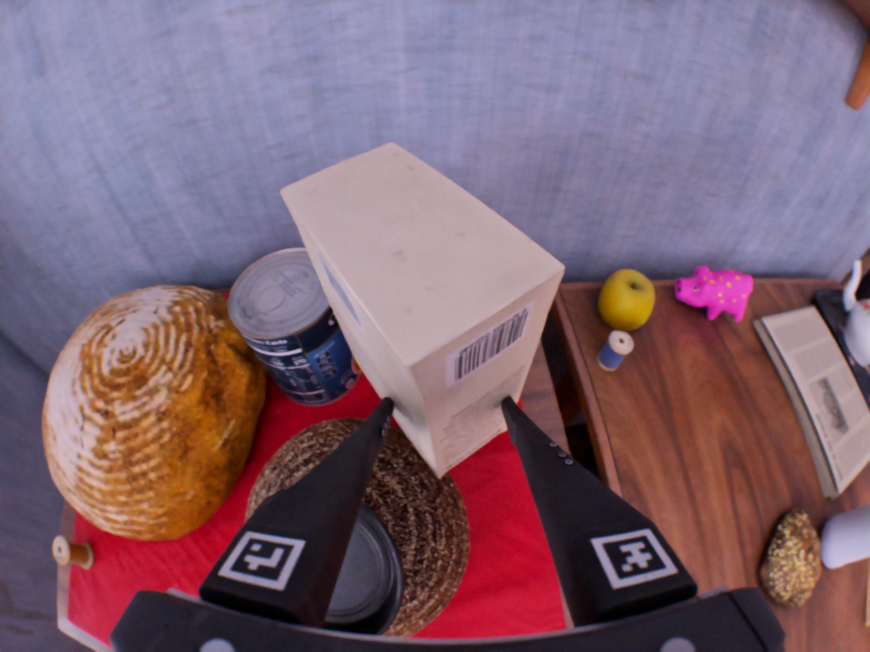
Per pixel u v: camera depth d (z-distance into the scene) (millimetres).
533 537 254
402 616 178
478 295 101
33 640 230
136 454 184
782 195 365
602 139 321
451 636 208
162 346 223
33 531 406
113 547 218
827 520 234
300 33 219
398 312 99
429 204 126
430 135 313
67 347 209
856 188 325
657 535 63
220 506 240
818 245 452
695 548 257
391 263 110
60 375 186
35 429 509
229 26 199
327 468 101
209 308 270
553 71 264
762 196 370
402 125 302
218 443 224
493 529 259
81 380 185
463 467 290
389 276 107
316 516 77
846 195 343
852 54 149
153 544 230
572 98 285
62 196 271
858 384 328
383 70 257
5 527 321
